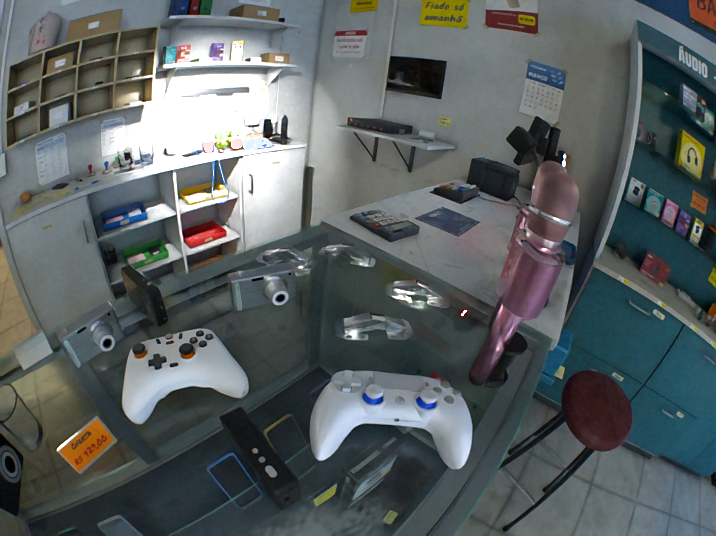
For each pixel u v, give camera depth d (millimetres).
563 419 691
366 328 423
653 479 717
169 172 1367
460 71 1404
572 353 1161
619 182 877
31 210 780
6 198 764
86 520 304
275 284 431
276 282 435
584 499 820
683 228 773
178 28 1164
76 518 289
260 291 435
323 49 1921
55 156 969
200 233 1816
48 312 969
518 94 1254
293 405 791
